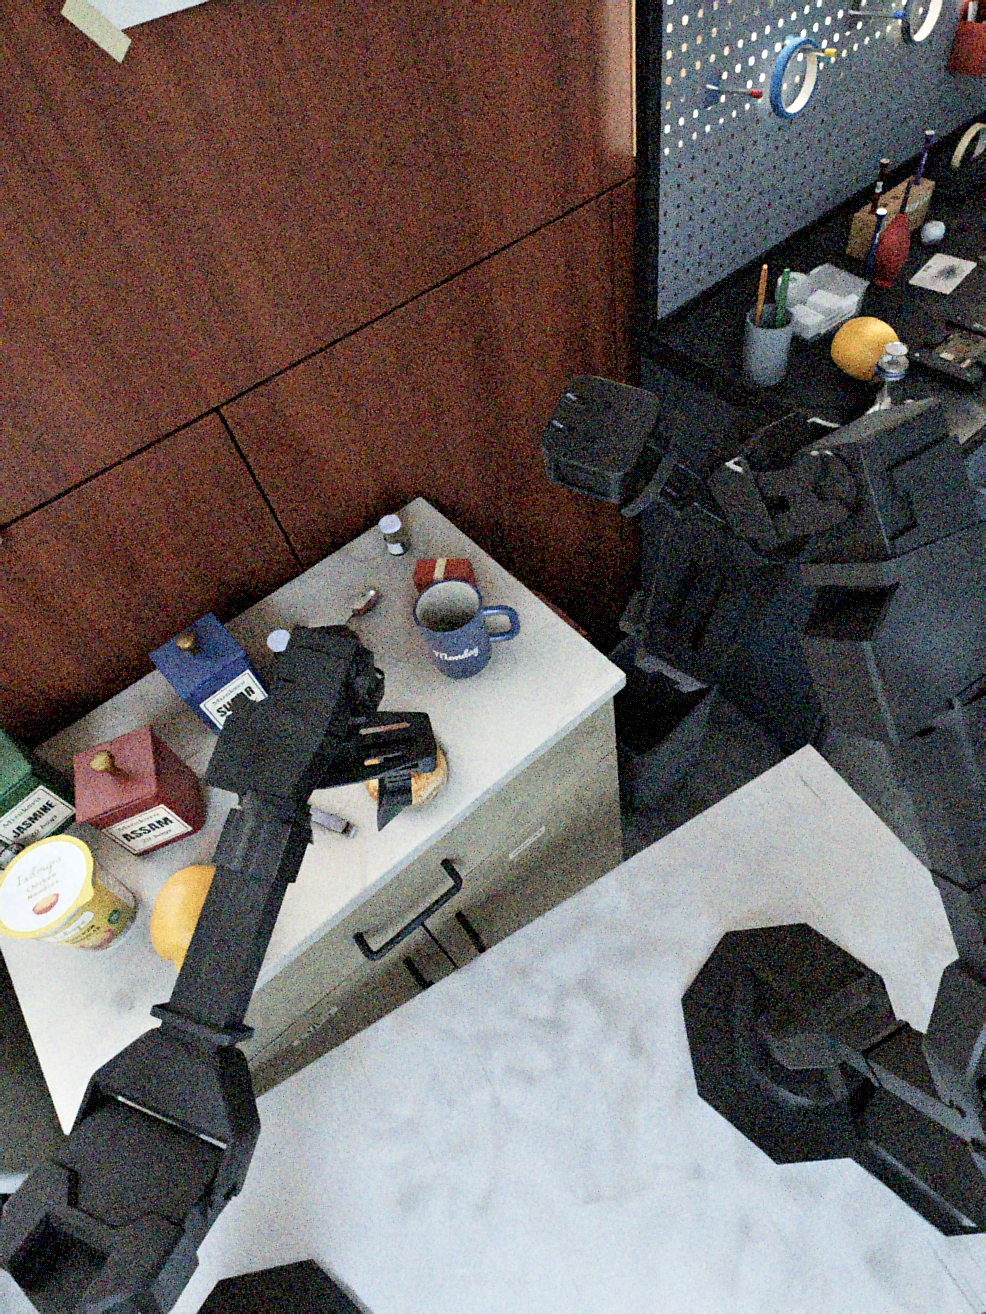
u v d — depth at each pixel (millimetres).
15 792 762
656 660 368
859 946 791
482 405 1090
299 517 996
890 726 285
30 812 787
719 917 826
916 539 276
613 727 953
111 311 716
